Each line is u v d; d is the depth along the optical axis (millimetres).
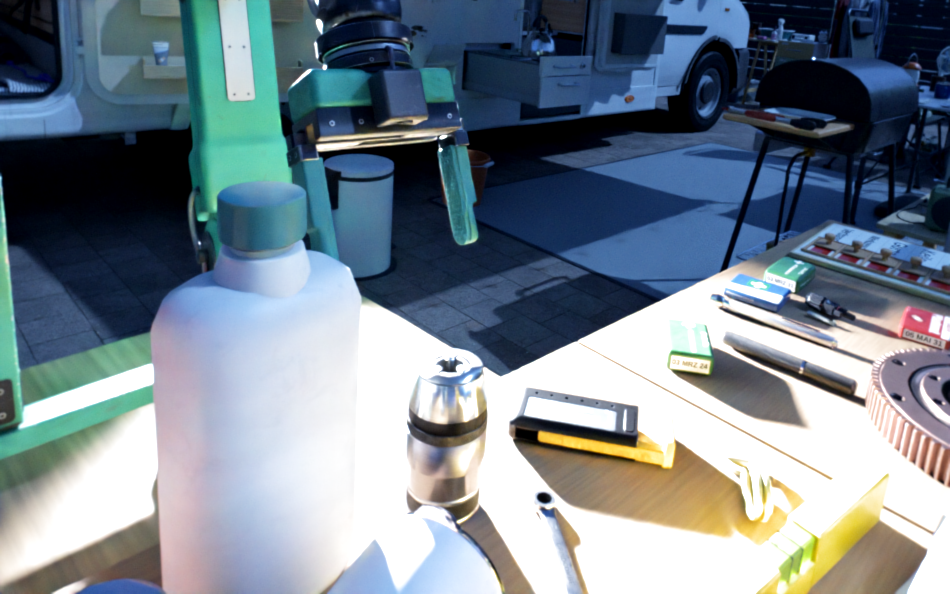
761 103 2322
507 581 417
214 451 323
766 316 779
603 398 614
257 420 332
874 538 475
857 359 722
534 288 2613
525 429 552
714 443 564
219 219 335
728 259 2445
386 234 2597
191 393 315
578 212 3557
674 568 436
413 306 2389
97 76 2447
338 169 2464
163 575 357
